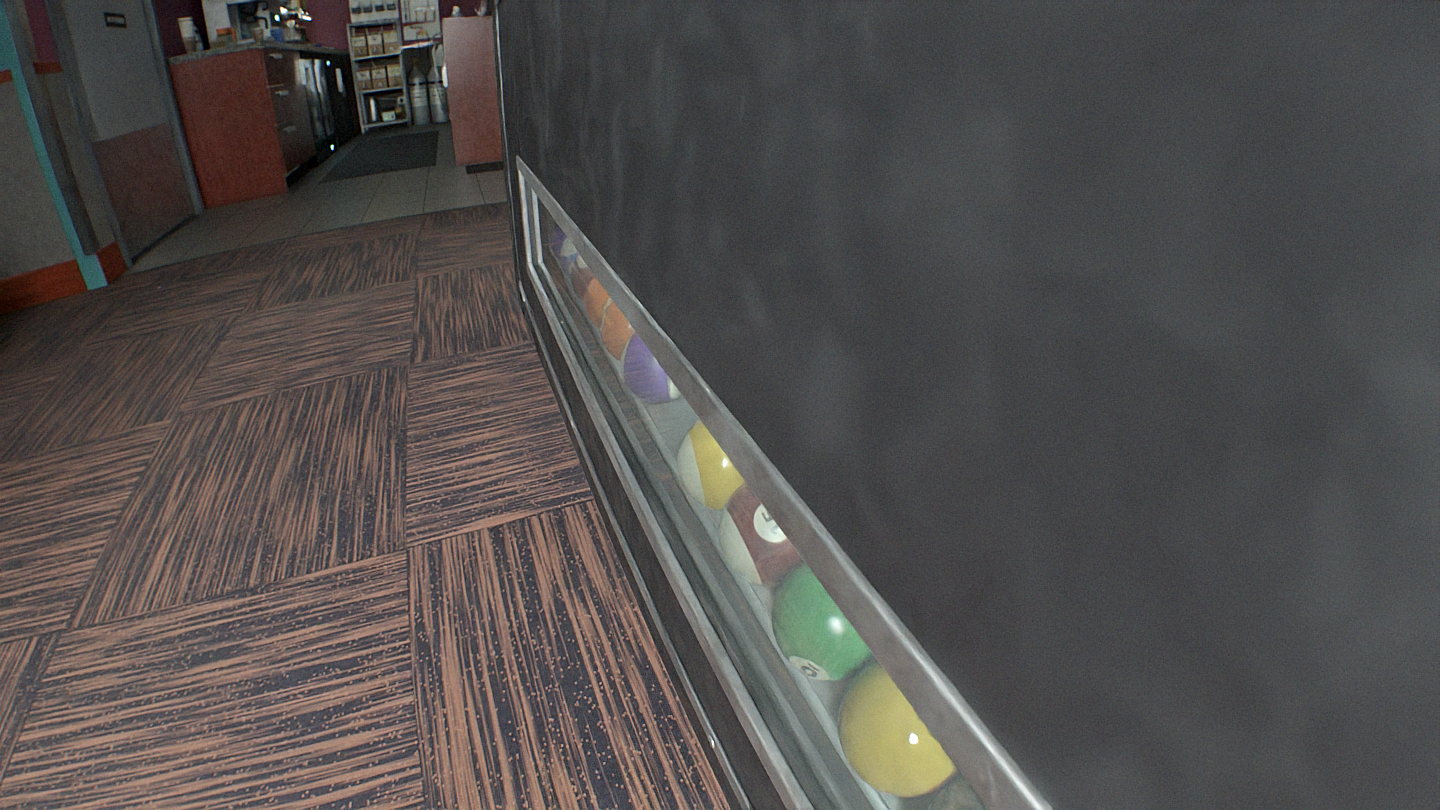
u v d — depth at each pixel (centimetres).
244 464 90.2
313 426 101.5
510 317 145.3
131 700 50.5
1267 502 5.1
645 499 35.8
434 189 278.6
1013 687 9.6
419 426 103.7
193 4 246.9
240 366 119.8
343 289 161.0
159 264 190.1
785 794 21.5
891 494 12.3
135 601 62.3
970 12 7.5
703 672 30.6
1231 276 5.1
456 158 333.6
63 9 135.2
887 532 12.6
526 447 100.3
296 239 209.0
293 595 68.6
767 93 13.3
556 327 55.5
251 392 110.4
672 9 17.2
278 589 69.0
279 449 94.7
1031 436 8.5
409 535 80.6
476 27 296.4
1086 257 6.9
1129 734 7.2
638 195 24.3
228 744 49.7
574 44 30.1
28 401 101.2
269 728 52.5
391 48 514.0
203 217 257.2
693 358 22.0
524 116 54.0
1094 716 7.9
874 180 10.6
